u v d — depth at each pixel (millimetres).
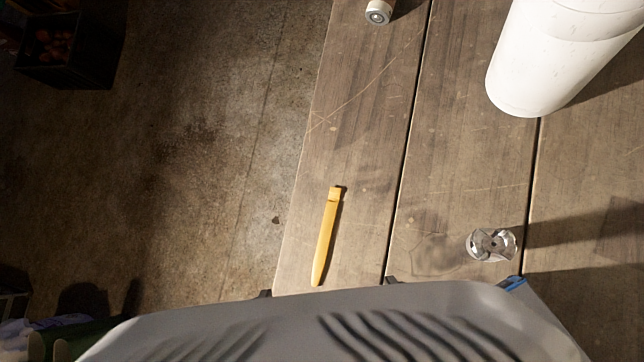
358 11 459
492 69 350
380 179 407
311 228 424
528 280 340
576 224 336
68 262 1626
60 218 1699
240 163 1415
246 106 1458
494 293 61
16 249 1762
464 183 376
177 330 60
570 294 327
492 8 402
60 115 1845
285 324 57
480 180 371
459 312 54
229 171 1425
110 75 1739
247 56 1506
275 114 1404
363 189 411
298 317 59
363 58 444
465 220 369
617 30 223
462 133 386
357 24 456
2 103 2040
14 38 1682
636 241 318
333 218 413
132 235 1530
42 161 1823
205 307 68
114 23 1841
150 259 1473
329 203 418
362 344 52
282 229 1299
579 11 214
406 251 382
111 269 1533
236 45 1538
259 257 1308
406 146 425
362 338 54
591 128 347
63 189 1731
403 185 397
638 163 329
